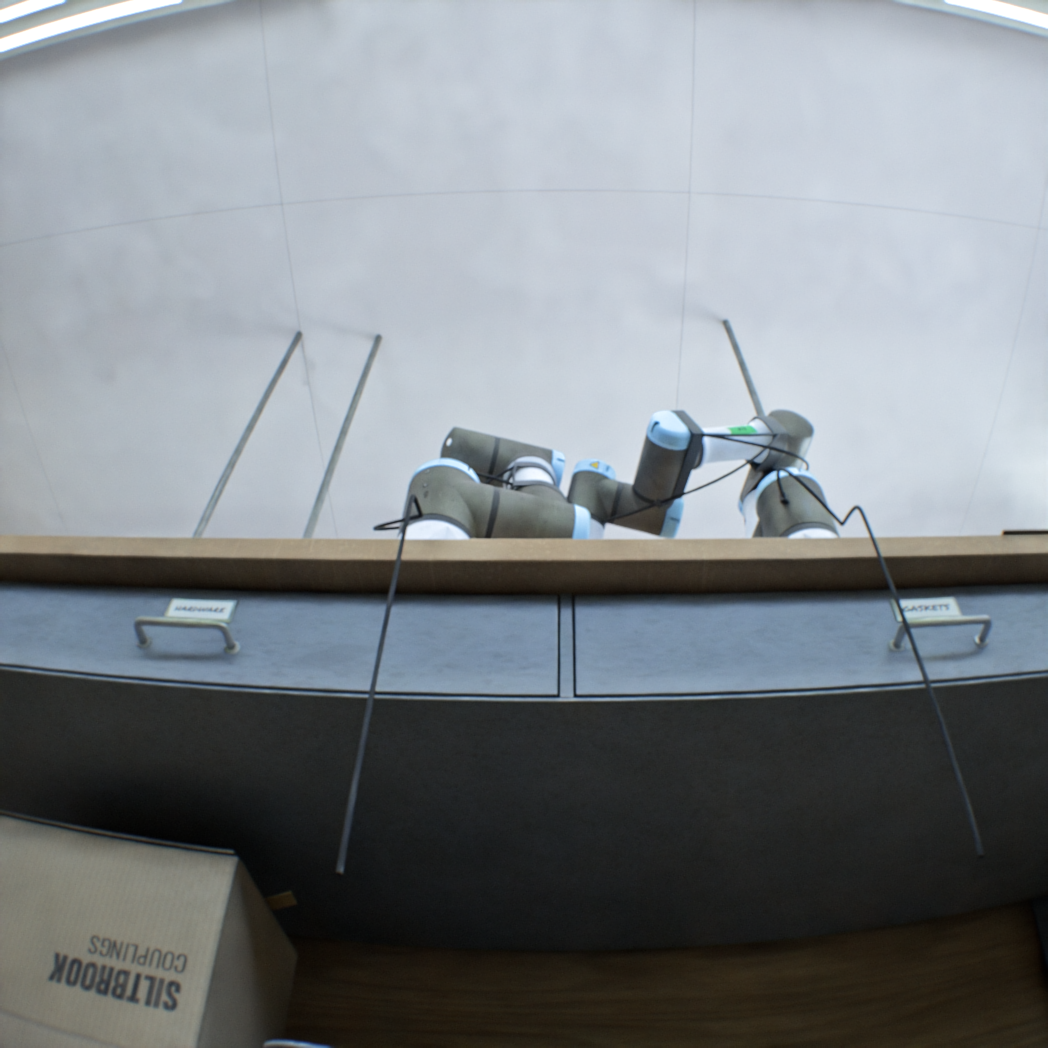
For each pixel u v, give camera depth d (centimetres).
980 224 237.7
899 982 103.4
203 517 195.9
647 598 85.3
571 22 210.6
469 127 230.9
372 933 108.8
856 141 226.1
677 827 88.4
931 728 78.1
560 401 286.0
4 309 265.4
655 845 90.9
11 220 244.5
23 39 199.0
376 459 302.3
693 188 239.6
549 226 249.2
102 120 225.6
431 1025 103.9
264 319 269.7
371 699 63.3
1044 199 229.1
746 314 263.9
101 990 66.0
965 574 83.9
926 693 74.8
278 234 251.7
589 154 234.9
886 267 250.3
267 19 209.4
